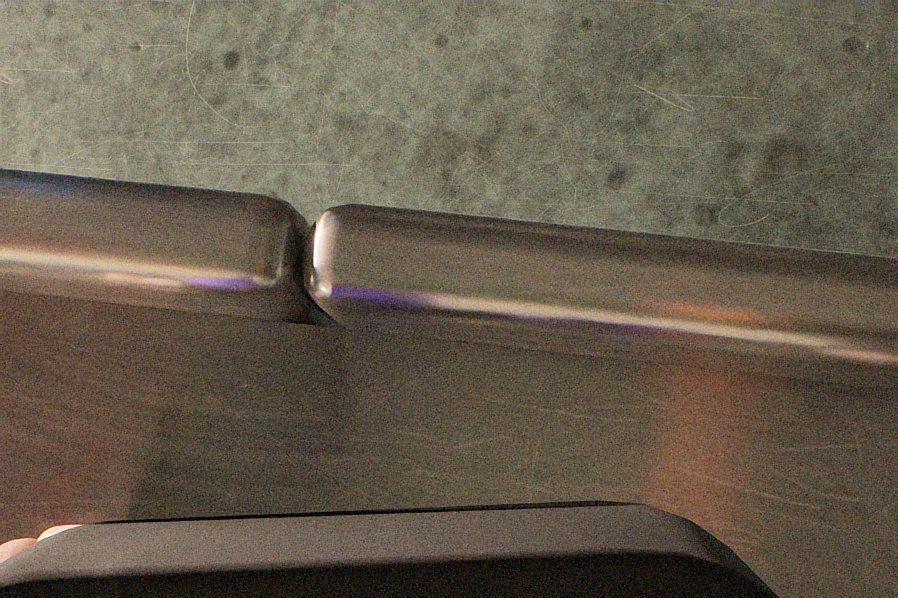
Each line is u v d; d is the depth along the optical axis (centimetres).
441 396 58.3
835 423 56.2
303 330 59.1
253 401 59.3
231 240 56.0
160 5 152.1
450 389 58.2
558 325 54.7
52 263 57.3
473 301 54.9
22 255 57.4
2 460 60.6
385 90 148.6
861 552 55.9
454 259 54.8
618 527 11.5
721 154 143.9
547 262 54.4
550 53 146.5
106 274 57.1
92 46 153.0
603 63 145.8
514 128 146.7
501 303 54.7
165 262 56.5
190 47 151.5
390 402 58.5
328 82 149.4
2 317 60.8
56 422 60.4
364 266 55.3
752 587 10.3
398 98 148.4
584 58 146.0
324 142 149.3
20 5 154.2
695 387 57.0
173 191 56.8
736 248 53.8
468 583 10.4
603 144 145.5
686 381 57.0
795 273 53.2
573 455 57.5
